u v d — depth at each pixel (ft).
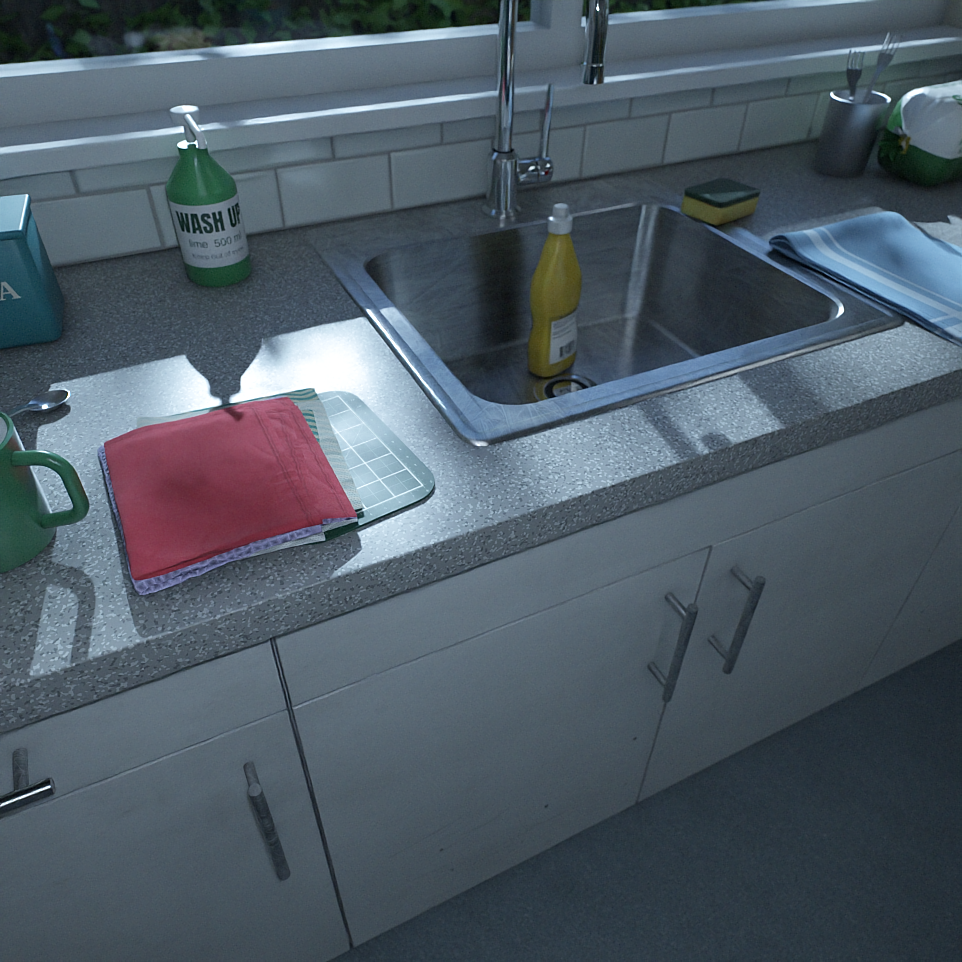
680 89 3.669
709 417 2.302
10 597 1.737
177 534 1.798
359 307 2.790
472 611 2.339
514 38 3.019
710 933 3.963
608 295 3.812
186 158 2.666
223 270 2.866
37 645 1.637
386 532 1.911
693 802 4.494
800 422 2.291
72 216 2.928
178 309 2.770
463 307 3.478
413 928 3.963
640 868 4.205
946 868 4.227
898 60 4.166
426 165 3.431
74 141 2.744
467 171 3.535
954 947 3.929
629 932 3.961
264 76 3.159
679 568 2.742
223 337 2.624
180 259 3.085
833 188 3.789
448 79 3.481
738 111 4.014
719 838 4.336
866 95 3.855
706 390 2.413
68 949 2.443
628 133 3.798
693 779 4.602
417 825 3.014
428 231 3.310
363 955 3.866
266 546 1.799
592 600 2.609
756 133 4.151
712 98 3.902
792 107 4.157
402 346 2.568
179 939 2.715
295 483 1.927
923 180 3.786
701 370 2.481
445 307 3.436
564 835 3.778
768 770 4.653
